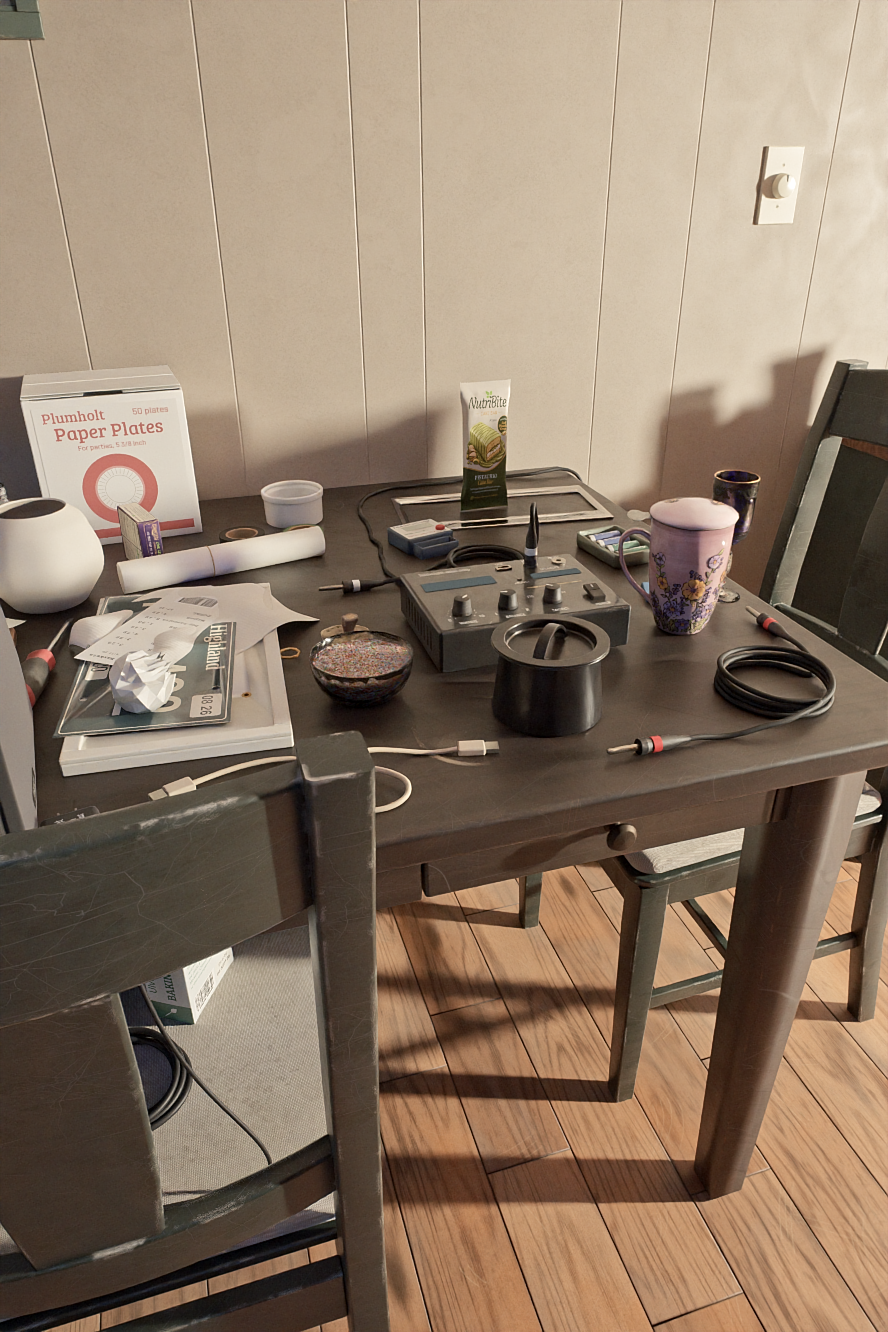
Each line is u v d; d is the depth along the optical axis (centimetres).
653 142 140.0
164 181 123.3
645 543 119.0
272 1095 82.8
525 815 71.2
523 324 147.0
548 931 164.5
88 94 116.5
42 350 128.3
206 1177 76.0
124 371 127.4
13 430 131.9
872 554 128.5
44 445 116.5
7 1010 39.6
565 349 151.0
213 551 112.4
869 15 140.8
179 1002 88.5
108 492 121.9
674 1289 111.3
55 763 77.7
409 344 143.1
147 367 130.1
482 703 86.0
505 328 146.4
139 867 38.1
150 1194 56.3
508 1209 120.1
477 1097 134.8
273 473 146.1
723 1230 117.5
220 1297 72.0
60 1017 41.8
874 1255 114.6
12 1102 46.2
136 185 122.6
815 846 90.7
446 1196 121.7
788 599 145.6
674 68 136.0
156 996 89.0
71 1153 51.2
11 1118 47.4
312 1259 114.7
